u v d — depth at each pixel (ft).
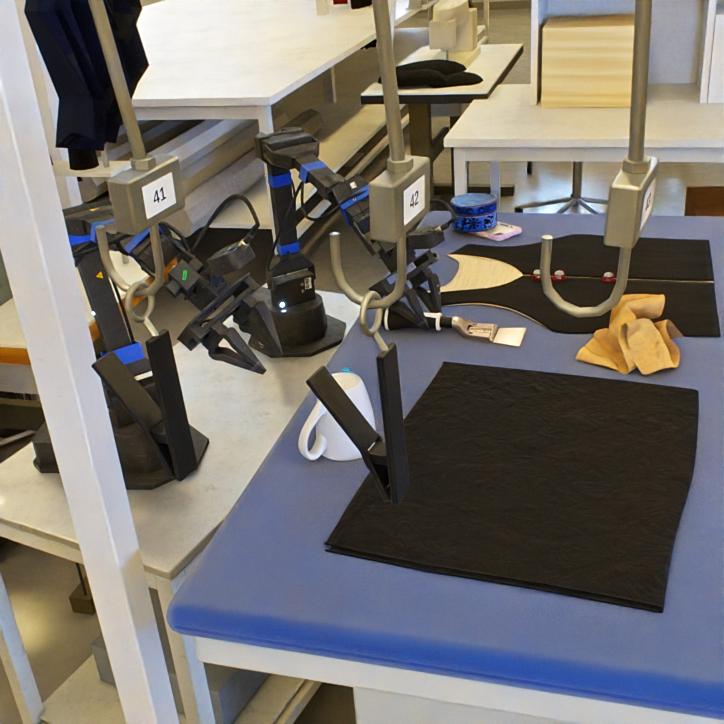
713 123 10.853
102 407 3.476
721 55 11.436
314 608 3.346
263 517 3.852
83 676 6.165
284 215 6.220
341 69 22.720
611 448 4.060
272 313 6.428
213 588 3.481
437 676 3.262
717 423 4.240
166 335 2.075
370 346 5.193
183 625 3.403
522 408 4.415
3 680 7.165
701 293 5.465
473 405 4.466
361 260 14.551
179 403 2.147
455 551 3.529
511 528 3.626
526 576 3.378
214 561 3.621
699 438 4.142
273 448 4.337
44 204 3.057
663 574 3.319
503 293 5.678
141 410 2.172
